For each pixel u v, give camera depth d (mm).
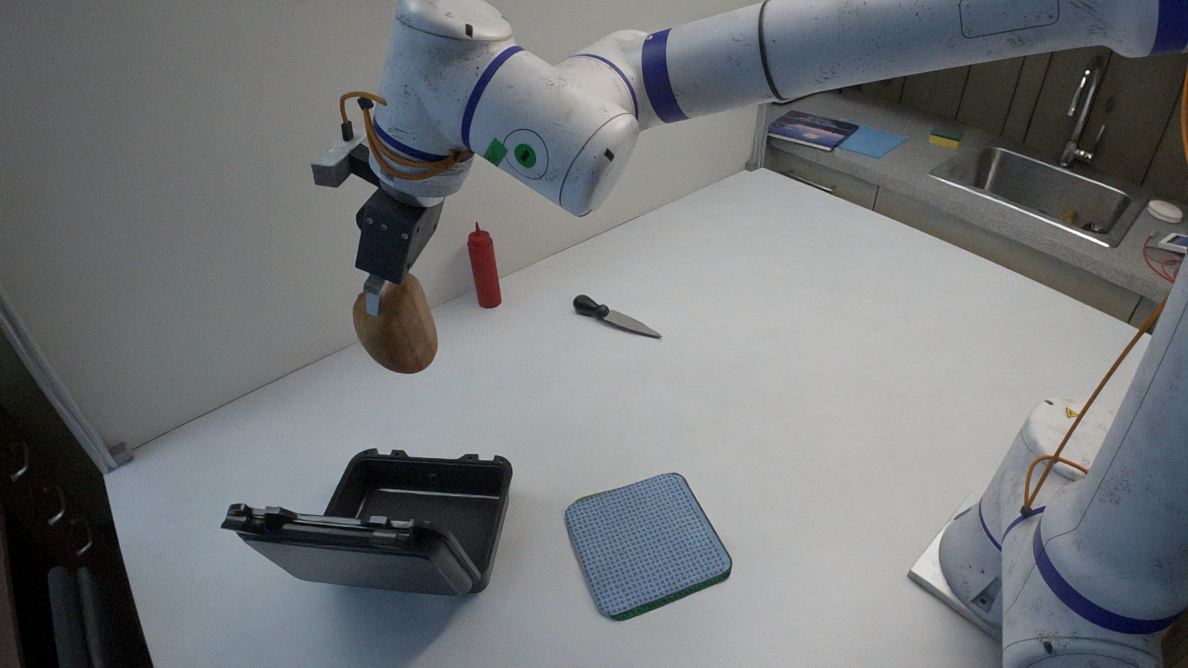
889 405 1172
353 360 1280
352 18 1015
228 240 1046
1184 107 482
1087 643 525
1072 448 692
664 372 1248
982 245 1660
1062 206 1843
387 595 877
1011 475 747
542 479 1042
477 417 1153
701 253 1602
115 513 969
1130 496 465
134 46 815
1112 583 497
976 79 1996
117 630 836
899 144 1918
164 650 794
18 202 792
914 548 932
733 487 1027
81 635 741
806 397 1191
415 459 987
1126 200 1686
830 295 1454
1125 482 468
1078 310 1408
